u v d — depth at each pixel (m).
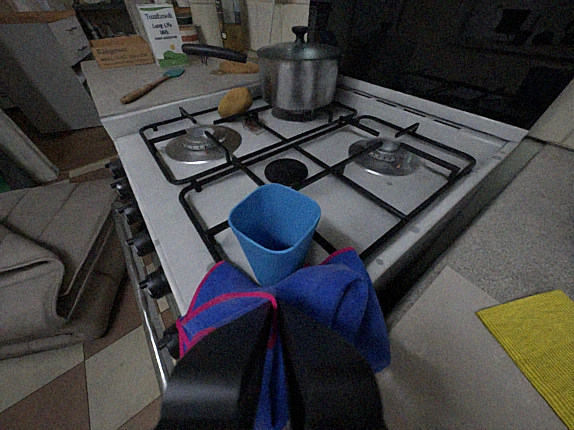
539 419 0.132
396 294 0.851
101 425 0.760
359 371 0.059
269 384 0.132
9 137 1.470
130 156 0.411
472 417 0.132
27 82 1.999
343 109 0.561
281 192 0.200
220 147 0.364
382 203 0.297
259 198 0.199
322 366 0.060
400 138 0.453
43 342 0.865
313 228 0.164
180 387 0.055
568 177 0.298
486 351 0.156
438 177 0.360
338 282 0.151
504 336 0.159
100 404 0.798
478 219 0.249
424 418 0.132
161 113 0.486
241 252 0.261
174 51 0.699
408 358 0.153
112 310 1.031
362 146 0.424
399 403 0.137
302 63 0.398
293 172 0.359
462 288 0.189
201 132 0.454
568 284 0.192
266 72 0.440
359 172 0.371
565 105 0.331
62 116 2.250
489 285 0.192
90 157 1.965
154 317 0.323
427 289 0.188
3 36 1.776
